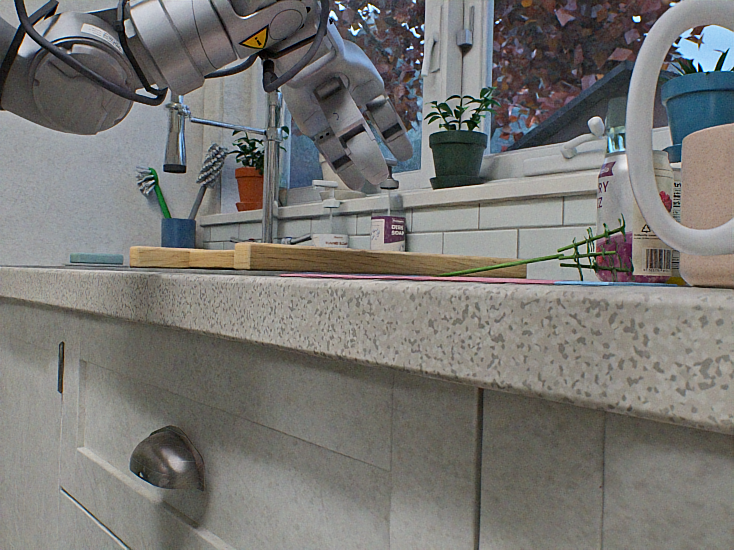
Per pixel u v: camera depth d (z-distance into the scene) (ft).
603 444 0.802
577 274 3.076
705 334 0.618
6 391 3.254
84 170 5.355
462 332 0.847
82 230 5.352
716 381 0.610
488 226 3.486
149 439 1.689
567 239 3.122
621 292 0.693
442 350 0.872
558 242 3.159
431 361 0.887
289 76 1.540
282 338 1.165
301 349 1.122
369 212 4.224
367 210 4.193
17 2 1.344
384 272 2.484
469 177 3.667
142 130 5.645
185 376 1.677
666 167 1.993
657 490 0.748
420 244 3.869
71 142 5.291
